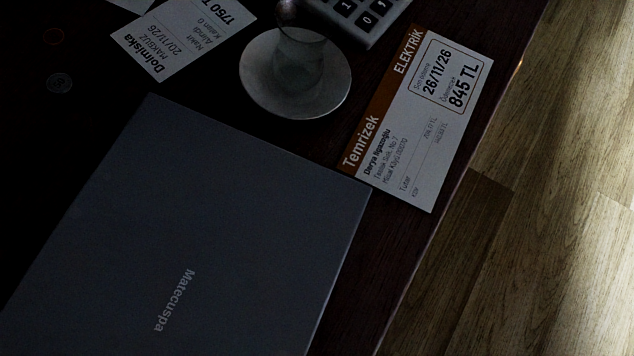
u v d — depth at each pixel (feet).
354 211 1.689
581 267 4.617
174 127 1.714
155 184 1.628
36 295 1.449
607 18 5.913
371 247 1.730
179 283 1.518
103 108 1.789
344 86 1.902
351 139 1.874
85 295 1.469
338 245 1.635
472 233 4.594
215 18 2.000
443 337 4.192
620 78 5.575
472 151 1.938
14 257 1.554
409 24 2.135
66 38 1.876
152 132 1.696
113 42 1.898
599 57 5.648
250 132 1.835
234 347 1.472
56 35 1.868
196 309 1.497
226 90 1.888
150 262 1.531
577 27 5.778
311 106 1.881
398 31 2.112
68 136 1.730
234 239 1.594
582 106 5.340
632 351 4.374
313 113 1.843
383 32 2.077
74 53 1.857
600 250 4.712
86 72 1.834
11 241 1.571
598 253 4.697
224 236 1.594
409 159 1.876
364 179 1.818
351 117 1.920
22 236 1.582
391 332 4.147
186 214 1.604
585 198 4.906
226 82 1.901
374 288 1.677
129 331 1.449
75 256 1.507
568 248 4.672
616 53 5.714
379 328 1.629
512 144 5.028
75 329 1.430
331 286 1.581
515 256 4.566
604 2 6.013
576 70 5.521
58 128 1.736
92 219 1.556
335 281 1.594
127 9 1.954
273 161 1.718
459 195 4.725
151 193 1.614
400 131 1.918
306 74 1.948
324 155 1.841
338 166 1.824
